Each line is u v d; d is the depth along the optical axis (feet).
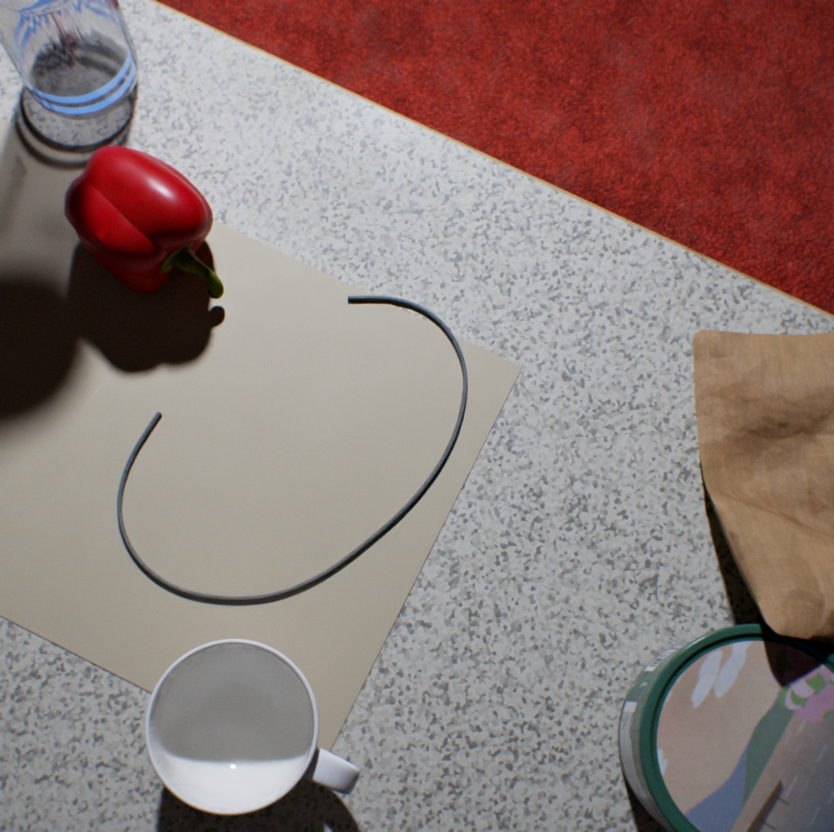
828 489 2.420
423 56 5.349
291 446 2.506
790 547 2.271
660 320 2.580
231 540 2.464
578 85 5.335
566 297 2.586
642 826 2.367
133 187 2.364
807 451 2.462
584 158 5.265
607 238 2.615
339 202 2.620
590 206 2.630
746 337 2.543
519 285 2.590
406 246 2.603
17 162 2.623
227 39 2.694
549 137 5.282
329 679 2.411
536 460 2.512
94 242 2.395
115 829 2.347
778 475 2.473
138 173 2.371
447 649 2.430
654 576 2.468
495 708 2.408
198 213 2.379
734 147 5.289
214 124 2.652
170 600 2.437
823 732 2.164
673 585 2.465
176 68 2.677
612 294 2.590
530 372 2.551
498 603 2.451
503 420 2.528
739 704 2.171
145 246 2.377
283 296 2.572
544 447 2.518
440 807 2.367
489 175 2.640
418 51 5.354
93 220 2.381
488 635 2.437
